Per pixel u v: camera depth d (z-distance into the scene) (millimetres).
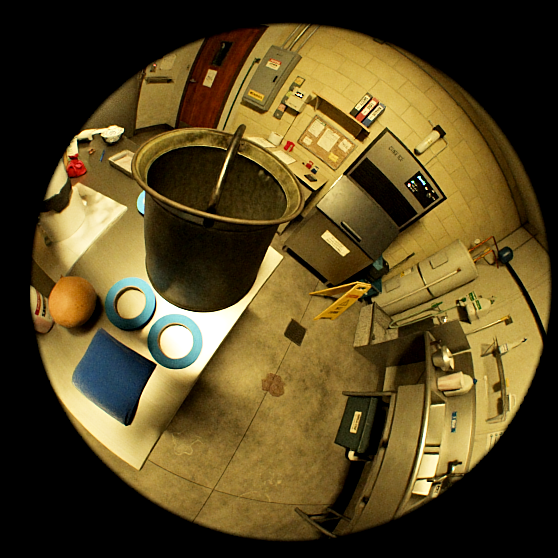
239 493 626
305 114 1346
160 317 307
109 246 298
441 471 479
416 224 1690
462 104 551
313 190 1429
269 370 1245
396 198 1178
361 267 1567
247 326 1323
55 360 123
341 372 1583
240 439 879
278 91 1198
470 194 1125
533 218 605
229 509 504
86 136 255
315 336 1625
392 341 1440
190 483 532
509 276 927
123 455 131
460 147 887
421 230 1704
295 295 1726
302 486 826
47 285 154
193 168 305
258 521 495
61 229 184
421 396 799
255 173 351
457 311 1413
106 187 329
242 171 353
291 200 300
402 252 2014
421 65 469
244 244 244
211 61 948
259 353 1271
